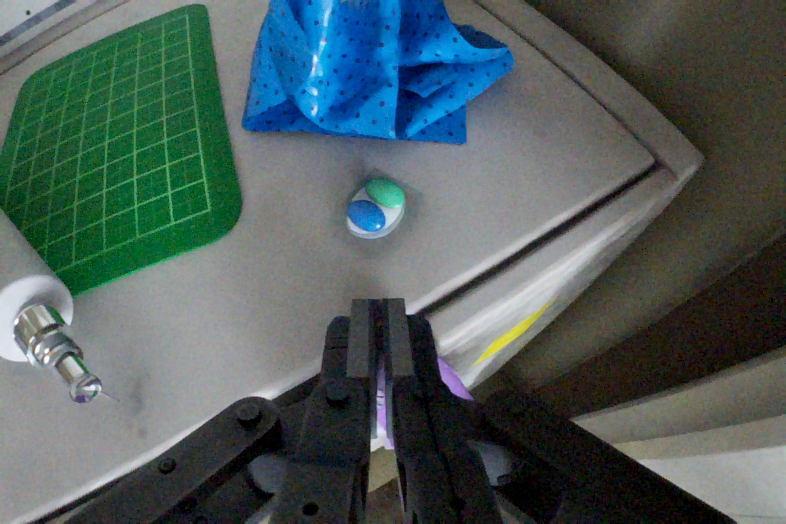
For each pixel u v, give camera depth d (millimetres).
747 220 309
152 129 274
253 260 229
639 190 251
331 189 249
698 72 287
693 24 266
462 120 271
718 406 320
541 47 317
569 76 305
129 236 234
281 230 237
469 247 232
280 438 81
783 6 190
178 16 342
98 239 234
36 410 188
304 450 73
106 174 257
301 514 56
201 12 342
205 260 229
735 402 297
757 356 295
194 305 217
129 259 228
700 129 314
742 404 289
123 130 275
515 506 80
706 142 315
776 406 252
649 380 462
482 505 57
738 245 329
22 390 193
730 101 273
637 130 276
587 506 64
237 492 83
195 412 193
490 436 81
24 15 341
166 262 229
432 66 264
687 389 361
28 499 166
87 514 55
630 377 498
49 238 235
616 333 581
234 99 286
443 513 56
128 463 180
